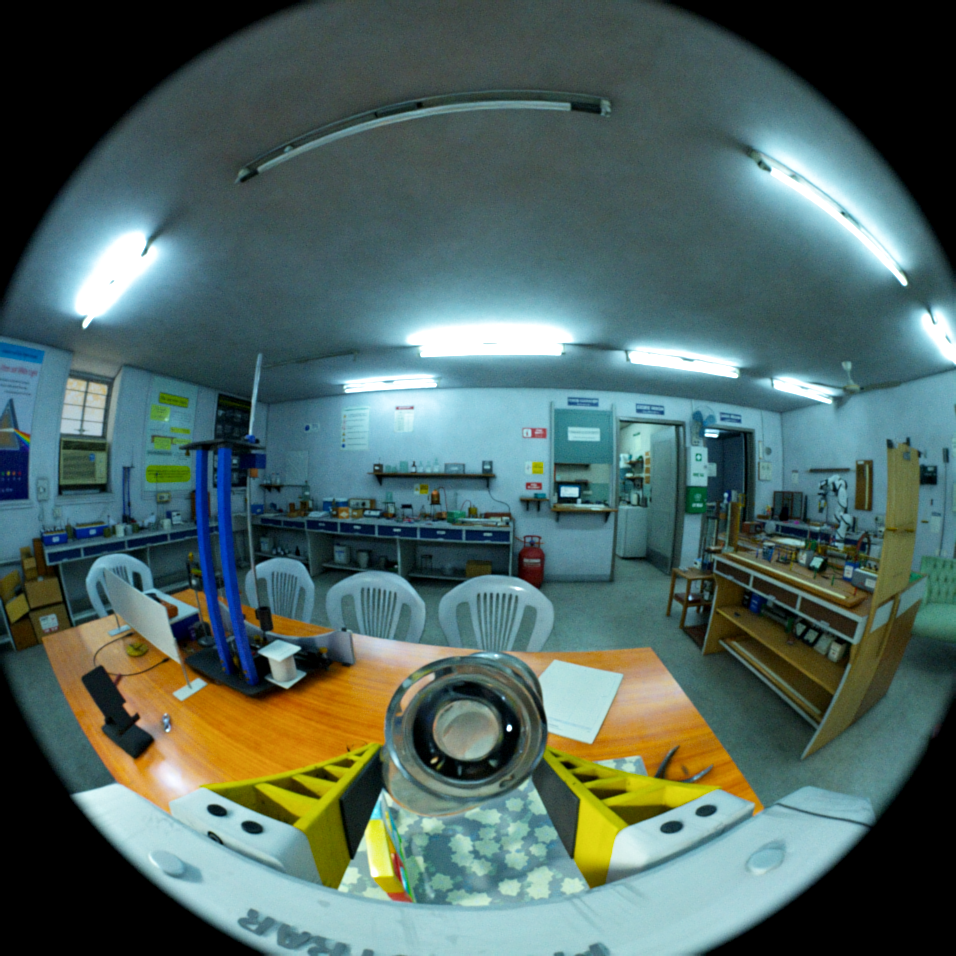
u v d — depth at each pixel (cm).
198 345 189.7
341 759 7.0
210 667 54.8
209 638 62.6
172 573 248.8
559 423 388.4
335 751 44.3
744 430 362.1
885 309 57.5
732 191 60.2
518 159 73.7
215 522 290.8
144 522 202.4
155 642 46.3
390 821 22.9
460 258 140.3
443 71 33.7
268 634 78.8
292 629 92.8
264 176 61.3
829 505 252.1
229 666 55.7
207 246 86.8
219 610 56.8
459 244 128.3
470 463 402.2
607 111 40.8
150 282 88.4
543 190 89.4
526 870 21.2
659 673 72.3
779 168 35.0
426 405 406.3
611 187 81.3
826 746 51.4
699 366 255.7
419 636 119.4
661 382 322.8
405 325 220.0
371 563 399.8
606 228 107.3
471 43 22.6
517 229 116.0
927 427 77.4
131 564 96.6
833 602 74.5
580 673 77.5
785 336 152.8
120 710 20.4
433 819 31.6
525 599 130.2
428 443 406.9
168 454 249.6
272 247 107.1
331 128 49.0
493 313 203.3
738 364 228.8
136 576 193.7
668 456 412.0
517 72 34.2
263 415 423.1
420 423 407.5
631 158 63.6
